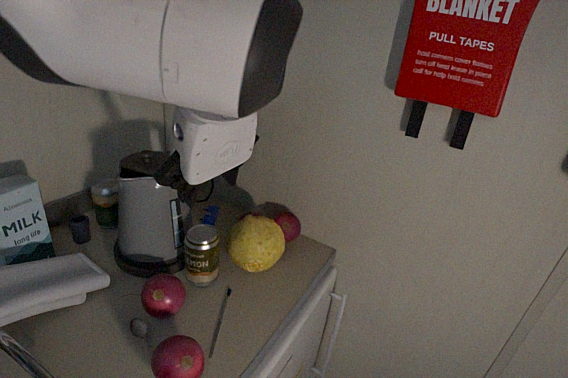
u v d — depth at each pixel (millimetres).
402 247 706
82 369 440
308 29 657
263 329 557
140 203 585
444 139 594
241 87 177
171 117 943
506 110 527
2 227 511
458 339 705
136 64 169
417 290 720
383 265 744
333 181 739
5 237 519
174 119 341
